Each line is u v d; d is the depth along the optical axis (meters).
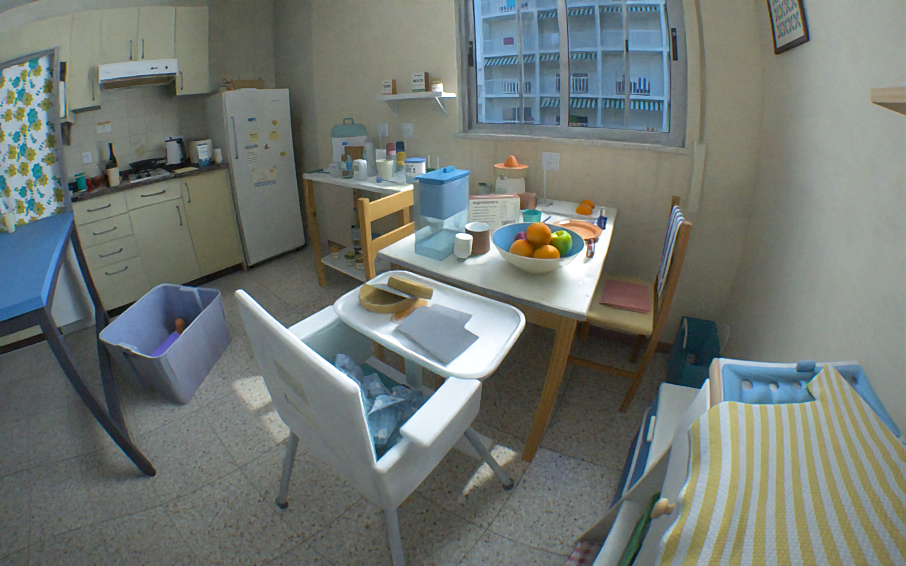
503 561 0.470
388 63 1.970
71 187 1.453
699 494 0.118
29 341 0.821
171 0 1.932
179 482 0.616
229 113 2.044
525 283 0.782
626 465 0.690
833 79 0.255
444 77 1.743
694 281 1.112
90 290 1.232
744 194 0.920
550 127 1.530
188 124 2.288
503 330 0.626
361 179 1.694
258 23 2.635
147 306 1.330
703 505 0.098
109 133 1.748
